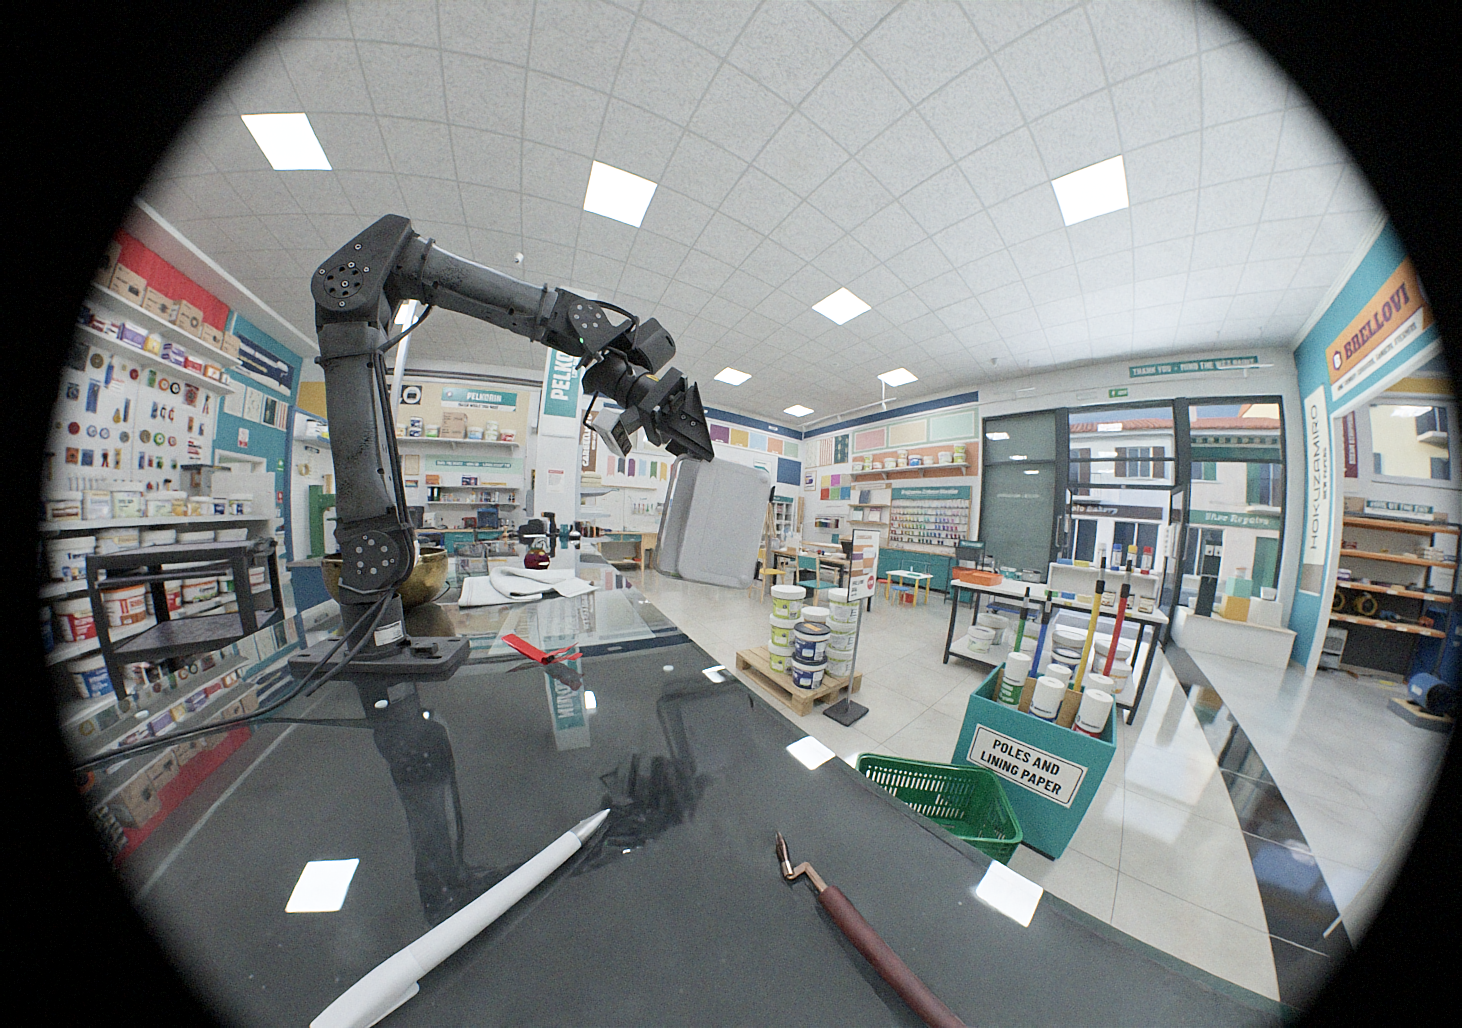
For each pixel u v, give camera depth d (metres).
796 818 0.147
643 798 0.153
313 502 1.248
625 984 0.060
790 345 4.756
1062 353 3.448
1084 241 1.628
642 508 6.901
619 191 1.880
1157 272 1.497
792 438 9.249
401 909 0.055
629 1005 0.053
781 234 2.482
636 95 1.059
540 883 0.091
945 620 3.905
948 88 0.860
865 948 0.068
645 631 0.427
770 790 0.168
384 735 0.141
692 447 0.361
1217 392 2.017
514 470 5.402
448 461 4.645
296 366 2.495
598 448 6.307
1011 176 1.344
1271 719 0.803
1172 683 1.652
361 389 0.171
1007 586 2.289
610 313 3.805
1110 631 3.155
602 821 0.121
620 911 0.088
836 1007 0.056
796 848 0.128
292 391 2.551
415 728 0.159
